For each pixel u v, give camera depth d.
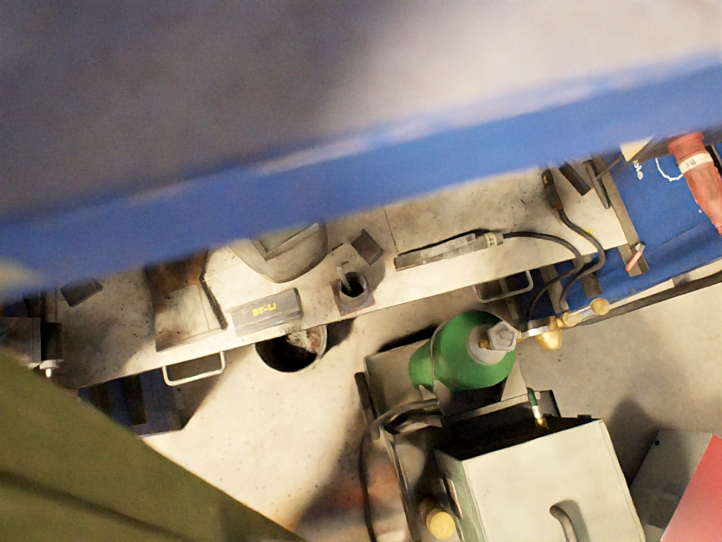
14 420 0.192
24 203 0.156
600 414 1.935
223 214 0.183
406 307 2.051
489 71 0.169
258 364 1.988
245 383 1.968
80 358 1.096
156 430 1.659
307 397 1.954
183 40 0.172
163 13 0.176
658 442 1.849
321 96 0.166
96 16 0.175
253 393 1.958
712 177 0.639
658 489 1.682
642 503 1.713
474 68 0.169
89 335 1.110
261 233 0.210
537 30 0.174
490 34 0.173
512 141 0.188
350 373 1.979
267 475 1.876
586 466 0.965
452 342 1.117
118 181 0.158
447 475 1.180
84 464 0.230
